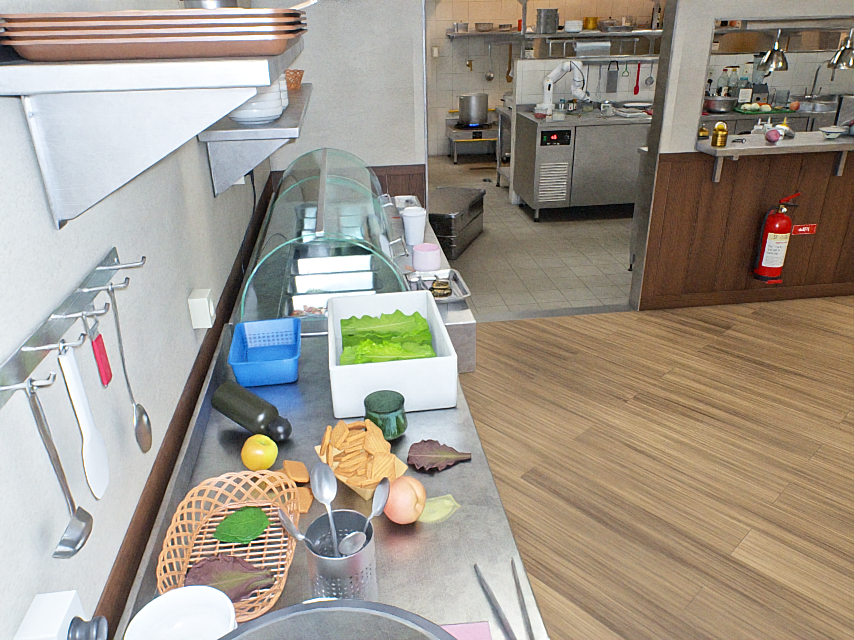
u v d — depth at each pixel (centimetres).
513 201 625.7
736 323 381.4
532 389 318.4
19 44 67.6
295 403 151.4
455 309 198.1
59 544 72.5
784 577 210.5
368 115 330.4
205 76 68.0
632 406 303.2
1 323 69.1
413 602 99.5
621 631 193.2
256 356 172.3
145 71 67.1
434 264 223.3
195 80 68.1
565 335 371.1
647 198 374.8
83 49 69.5
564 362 342.5
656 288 395.2
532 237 534.5
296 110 201.6
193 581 100.7
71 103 78.1
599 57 579.6
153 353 120.0
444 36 793.8
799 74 610.6
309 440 138.0
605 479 256.2
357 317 177.6
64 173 81.3
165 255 132.4
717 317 389.3
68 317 82.9
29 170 77.7
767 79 608.5
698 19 332.1
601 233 541.0
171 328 132.9
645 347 356.2
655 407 302.1
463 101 784.3
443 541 110.9
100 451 83.2
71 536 73.1
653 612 199.1
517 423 292.2
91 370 91.5
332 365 140.6
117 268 99.2
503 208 615.8
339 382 141.1
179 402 133.8
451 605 98.8
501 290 433.2
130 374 107.1
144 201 121.2
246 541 110.5
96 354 84.4
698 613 198.5
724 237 386.7
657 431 284.8
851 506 239.9
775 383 319.6
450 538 111.5
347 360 153.9
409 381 143.6
